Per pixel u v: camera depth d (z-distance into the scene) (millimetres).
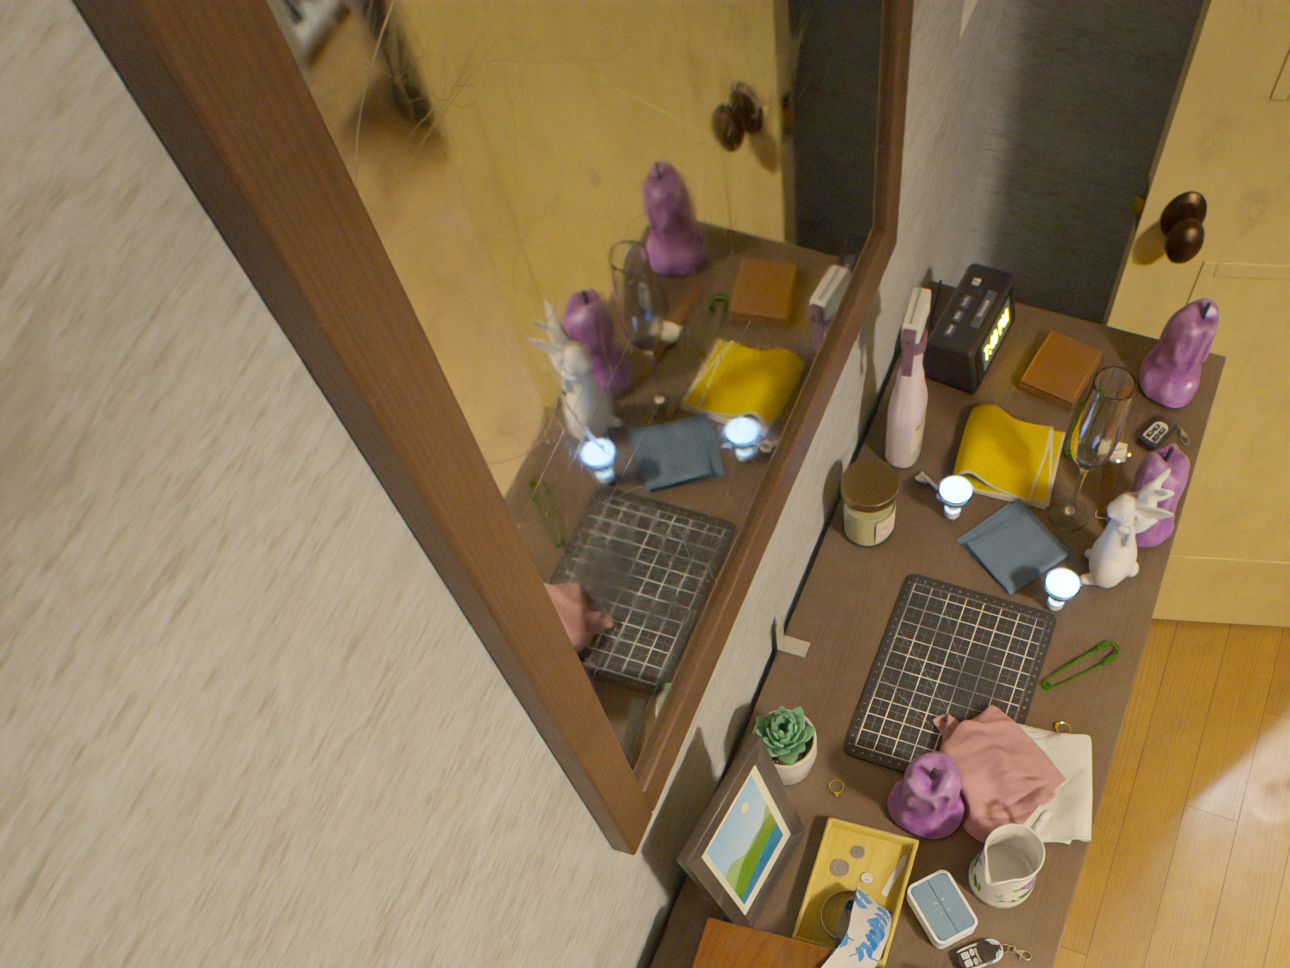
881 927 1070
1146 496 1081
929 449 1291
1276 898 1980
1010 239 1607
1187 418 1305
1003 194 1543
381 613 449
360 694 453
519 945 738
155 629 333
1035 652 1202
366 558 427
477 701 560
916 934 1105
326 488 390
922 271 1355
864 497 1167
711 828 924
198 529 337
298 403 362
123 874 354
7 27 234
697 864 926
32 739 303
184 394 316
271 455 358
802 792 1153
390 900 538
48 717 306
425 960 600
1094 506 1265
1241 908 1974
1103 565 1183
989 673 1194
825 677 1196
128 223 282
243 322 329
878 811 1146
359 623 436
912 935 1105
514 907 706
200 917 398
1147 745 2075
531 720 635
